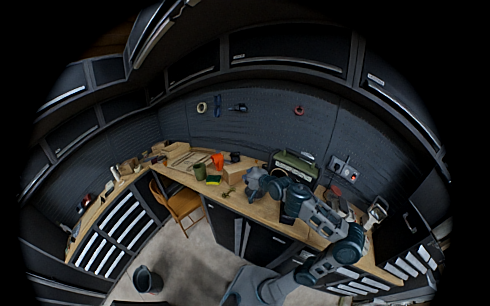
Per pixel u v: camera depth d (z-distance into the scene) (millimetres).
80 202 427
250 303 418
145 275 929
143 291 702
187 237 1418
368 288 278
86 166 411
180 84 435
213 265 1214
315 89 265
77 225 364
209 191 633
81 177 383
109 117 366
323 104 309
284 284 413
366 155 304
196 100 753
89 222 431
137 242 1117
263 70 249
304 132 525
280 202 572
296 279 397
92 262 414
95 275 424
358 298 483
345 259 166
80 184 390
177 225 1566
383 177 256
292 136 595
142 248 1260
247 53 174
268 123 619
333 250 199
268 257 821
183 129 1036
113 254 743
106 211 625
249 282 497
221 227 897
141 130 927
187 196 1315
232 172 602
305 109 406
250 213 539
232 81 455
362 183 464
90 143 351
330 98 251
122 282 815
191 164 802
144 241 1238
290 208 289
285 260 712
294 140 607
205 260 1251
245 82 434
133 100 480
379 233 286
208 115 780
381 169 249
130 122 710
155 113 944
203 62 262
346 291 516
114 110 367
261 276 516
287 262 714
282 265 797
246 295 449
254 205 564
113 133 581
